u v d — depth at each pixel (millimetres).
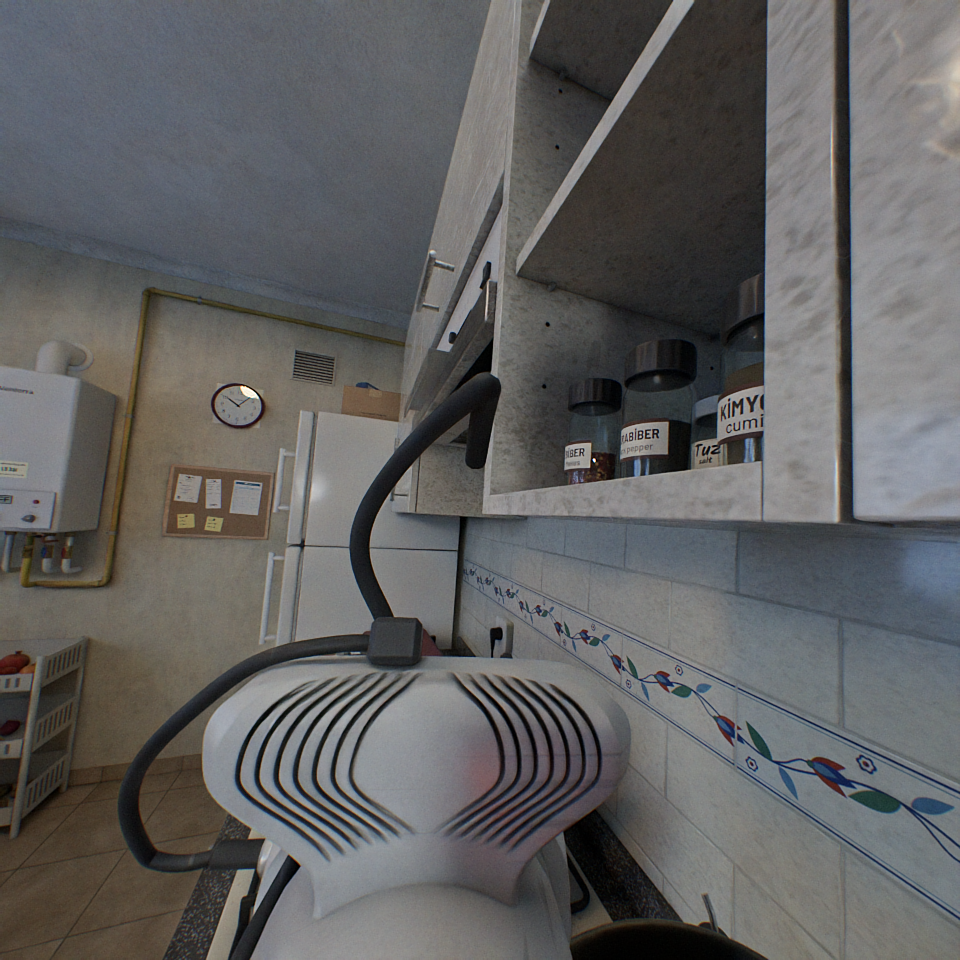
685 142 223
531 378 355
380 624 86
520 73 368
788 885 369
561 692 83
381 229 1705
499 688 81
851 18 94
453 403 65
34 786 1591
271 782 70
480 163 484
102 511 1900
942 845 278
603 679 664
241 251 1914
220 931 466
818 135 99
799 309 100
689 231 289
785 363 102
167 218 1721
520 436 348
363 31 1005
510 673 86
